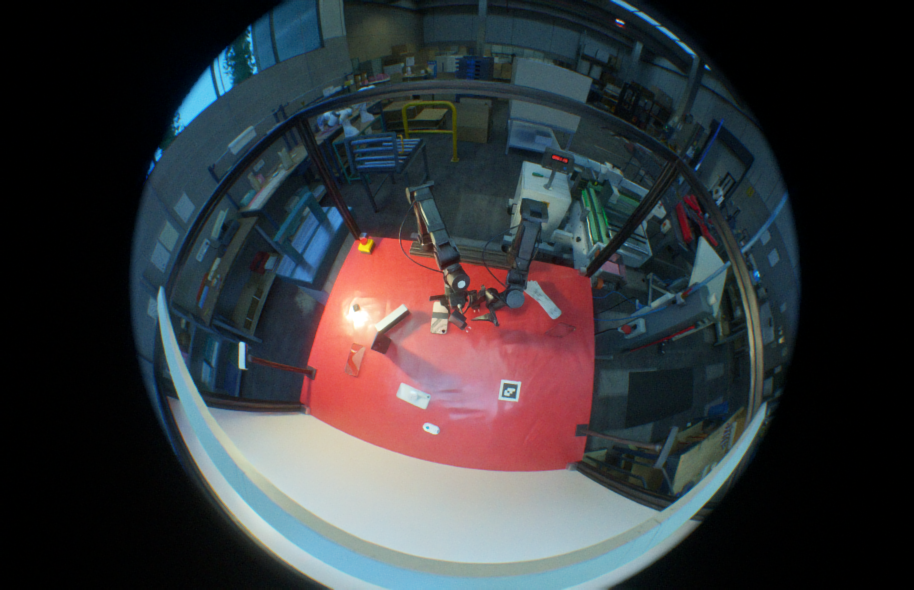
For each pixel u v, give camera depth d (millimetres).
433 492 399
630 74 4708
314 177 2570
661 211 1285
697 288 617
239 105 618
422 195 609
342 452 479
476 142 3225
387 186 2613
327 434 566
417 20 4730
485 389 785
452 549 158
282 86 1068
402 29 4467
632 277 2038
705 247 1023
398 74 3228
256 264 1784
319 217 1160
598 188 1582
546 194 1443
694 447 430
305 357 1567
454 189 2564
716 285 969
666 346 1632
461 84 360
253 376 1373
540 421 717
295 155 1737
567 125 2271
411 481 440
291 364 1516
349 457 465
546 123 2351
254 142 1199
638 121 3967
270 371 1444
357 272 1015
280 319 1715
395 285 986
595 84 7342
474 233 2227
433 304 947
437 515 283
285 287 1891
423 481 458
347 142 1417
